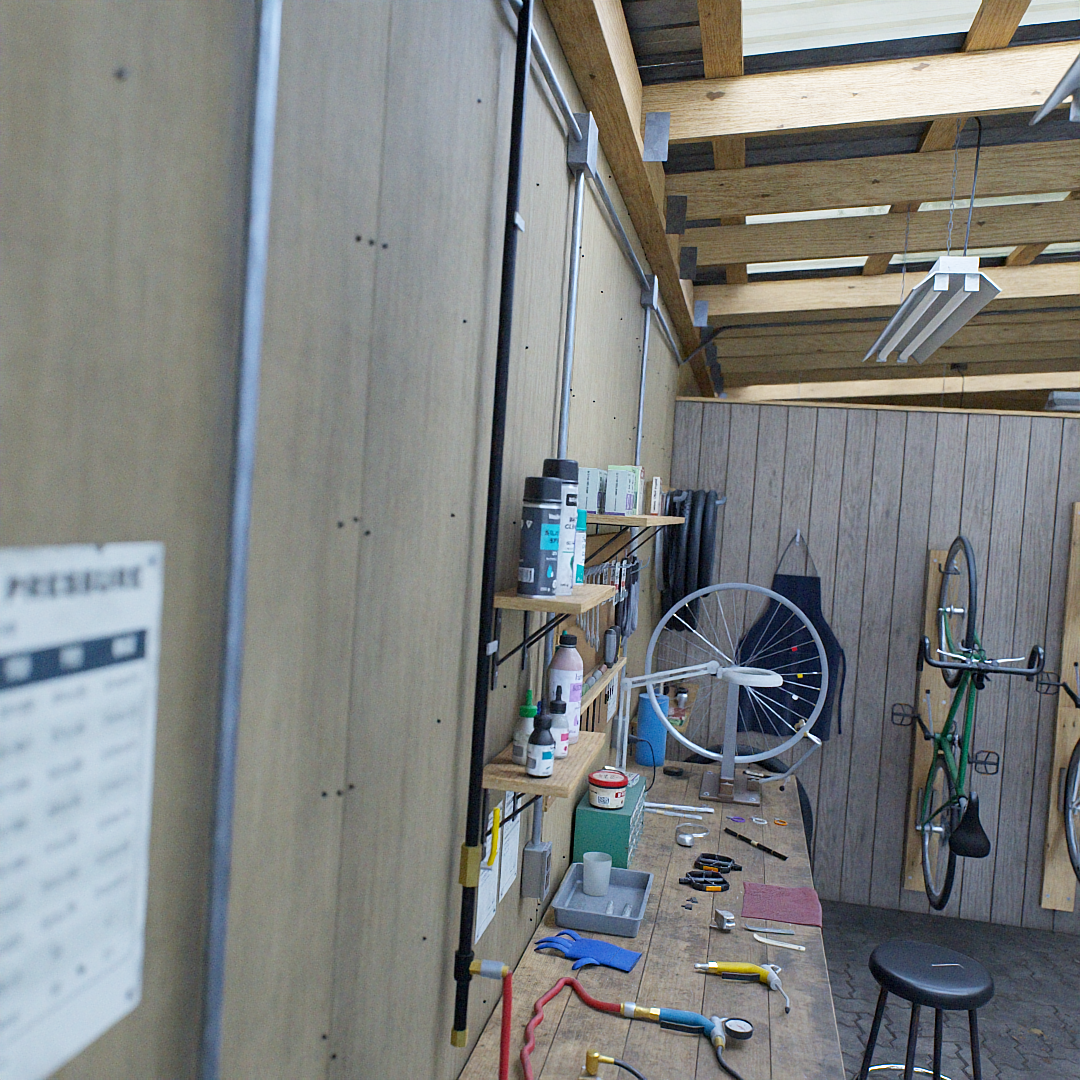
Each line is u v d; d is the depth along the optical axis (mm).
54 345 613
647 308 3463
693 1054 1833
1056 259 4516
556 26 1847
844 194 3075
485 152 1487
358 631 1131
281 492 922
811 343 5850
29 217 585
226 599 801
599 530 2875
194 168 747
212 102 764
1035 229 3538
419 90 1198
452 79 1315
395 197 1147
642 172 2617
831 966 4291
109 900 705
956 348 6344
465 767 1625
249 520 809
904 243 3628
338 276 1010
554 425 2135
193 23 732
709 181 3157
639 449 3481
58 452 624
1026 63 2347
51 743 633
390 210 1135
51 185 601
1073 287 4395
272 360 887
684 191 3174
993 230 3566
